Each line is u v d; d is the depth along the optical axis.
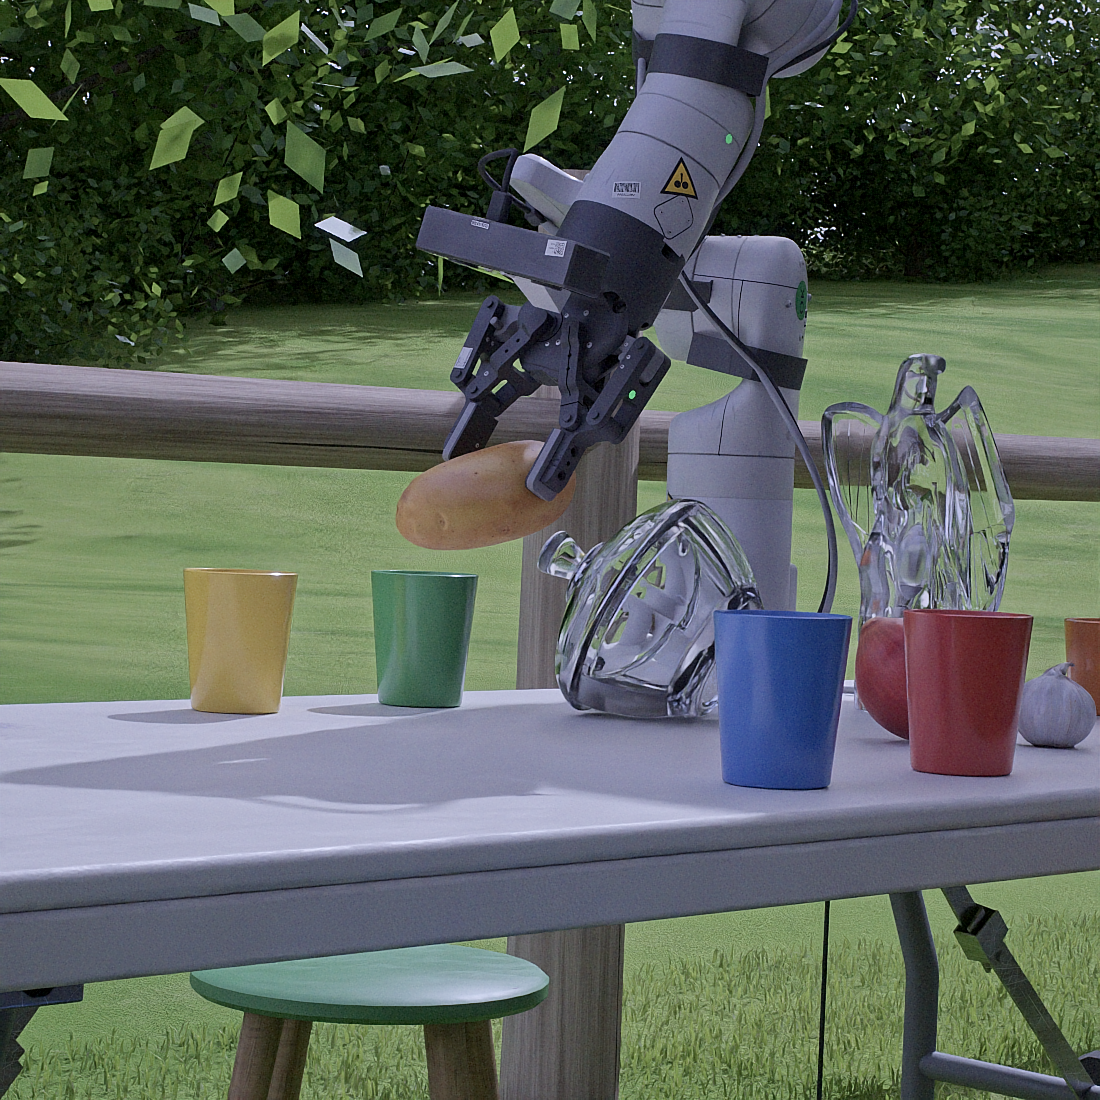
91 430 2.558
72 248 33.261
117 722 1.630
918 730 1.517
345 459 2.784
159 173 41.981
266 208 41.752
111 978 1.047
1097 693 1.978
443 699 1.824
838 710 1.415
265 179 43.109
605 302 1.642
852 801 1.360
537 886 1.195
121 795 1.265
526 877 1.191
